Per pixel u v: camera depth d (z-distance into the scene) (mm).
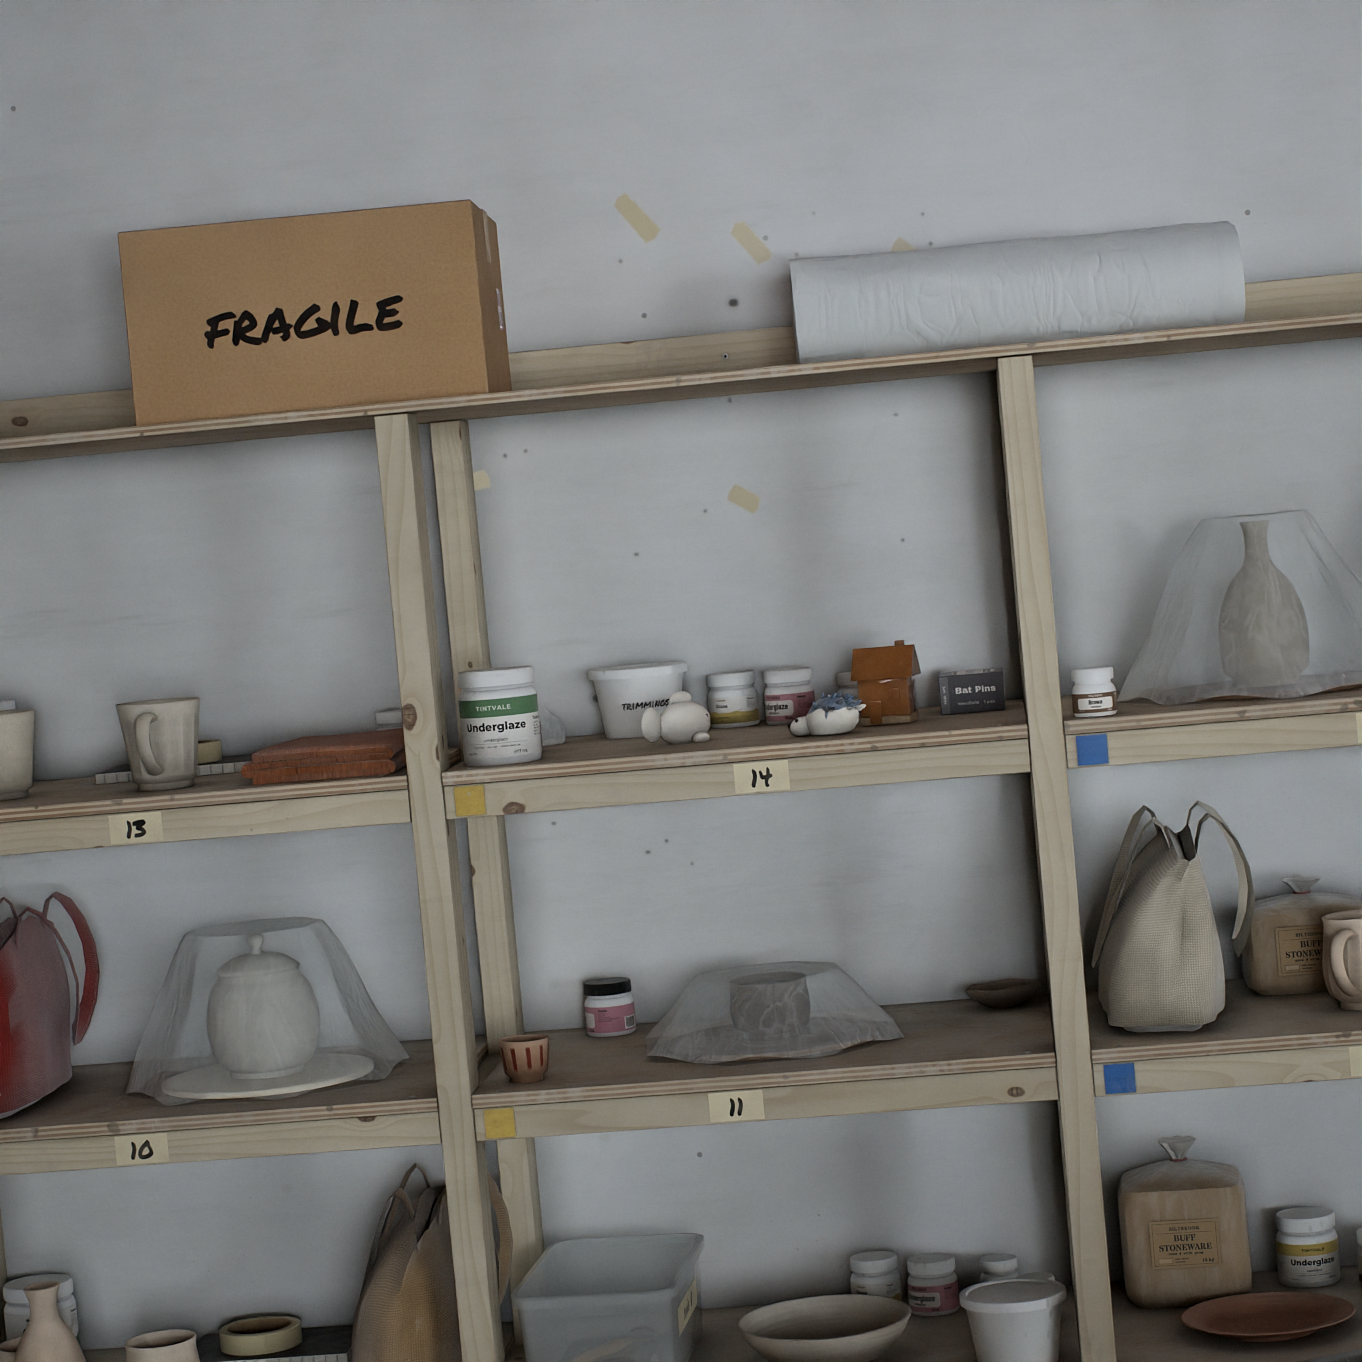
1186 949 3695
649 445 4108
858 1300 3912
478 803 3710
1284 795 4062
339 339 3765
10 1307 4142
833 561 4096
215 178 4139
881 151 4062
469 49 4101
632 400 3964
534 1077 3777
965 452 4074
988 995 3989
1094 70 4033
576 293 4106
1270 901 3973
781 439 4093
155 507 4170
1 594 4194
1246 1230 3949
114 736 4191
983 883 4102
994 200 4053
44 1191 4233
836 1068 3689
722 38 4072
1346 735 3620
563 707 4137
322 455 4147
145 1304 4230
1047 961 3715
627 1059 3878
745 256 4084
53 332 4169
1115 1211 4110
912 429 4078
